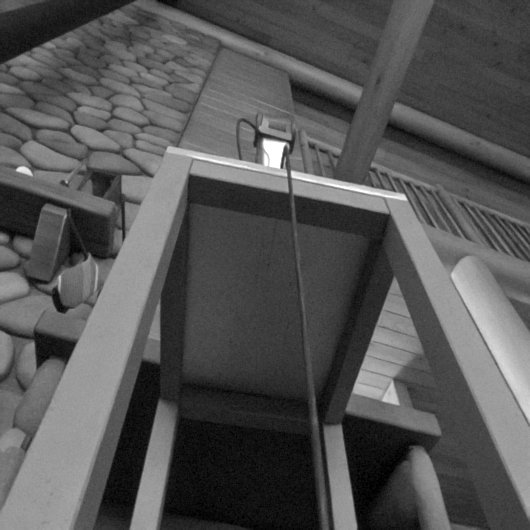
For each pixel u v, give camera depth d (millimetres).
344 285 570
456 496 4282
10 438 581
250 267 555
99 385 230
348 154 2885
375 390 3428
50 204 1328
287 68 4874
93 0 2417
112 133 2171
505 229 3676
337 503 572
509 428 265
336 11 4535
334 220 478
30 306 1194
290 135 792
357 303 561
